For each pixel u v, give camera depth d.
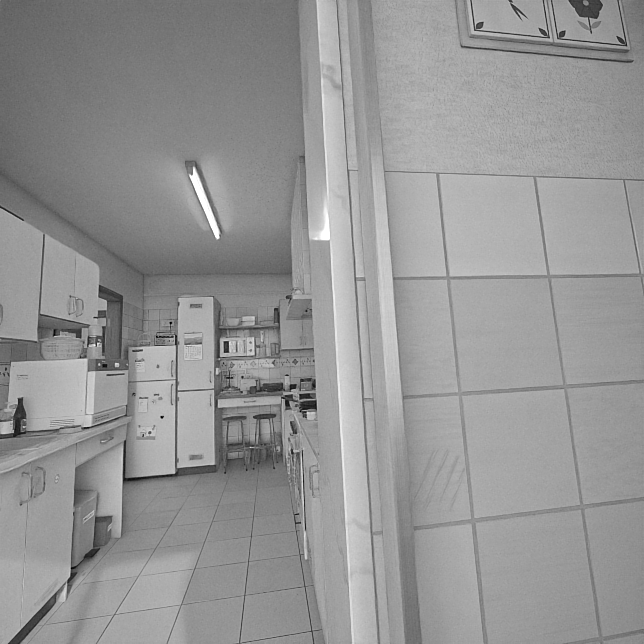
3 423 2.042
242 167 2.368
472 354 0.445
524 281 0.471
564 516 0.432
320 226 0.507
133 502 3.330
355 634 0.374
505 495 0.425
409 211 0.461
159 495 3.482
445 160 0.489
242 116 1.885
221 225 3.317
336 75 0.469
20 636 1.644
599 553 0.431
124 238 3.519
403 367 0.429
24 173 2.310
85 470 2.662
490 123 0.509
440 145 0.491
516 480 0.430
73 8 1.286
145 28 1.374
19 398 2.081
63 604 1.898
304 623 1.672
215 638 1.607
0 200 2.289
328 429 0.489
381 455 0.389
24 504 1.606
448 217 0.468
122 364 2.686
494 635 0.400
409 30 0.511
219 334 4.759
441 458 0.420
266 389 4.671
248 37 1.433
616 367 0.472
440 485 0.415
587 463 0.446
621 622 0.423
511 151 0.507
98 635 1.661
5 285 1.855
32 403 2.187
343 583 0.413
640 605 0.430
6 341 1.913
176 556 2.329
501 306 0.461
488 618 0.401
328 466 0.499
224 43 1.455
